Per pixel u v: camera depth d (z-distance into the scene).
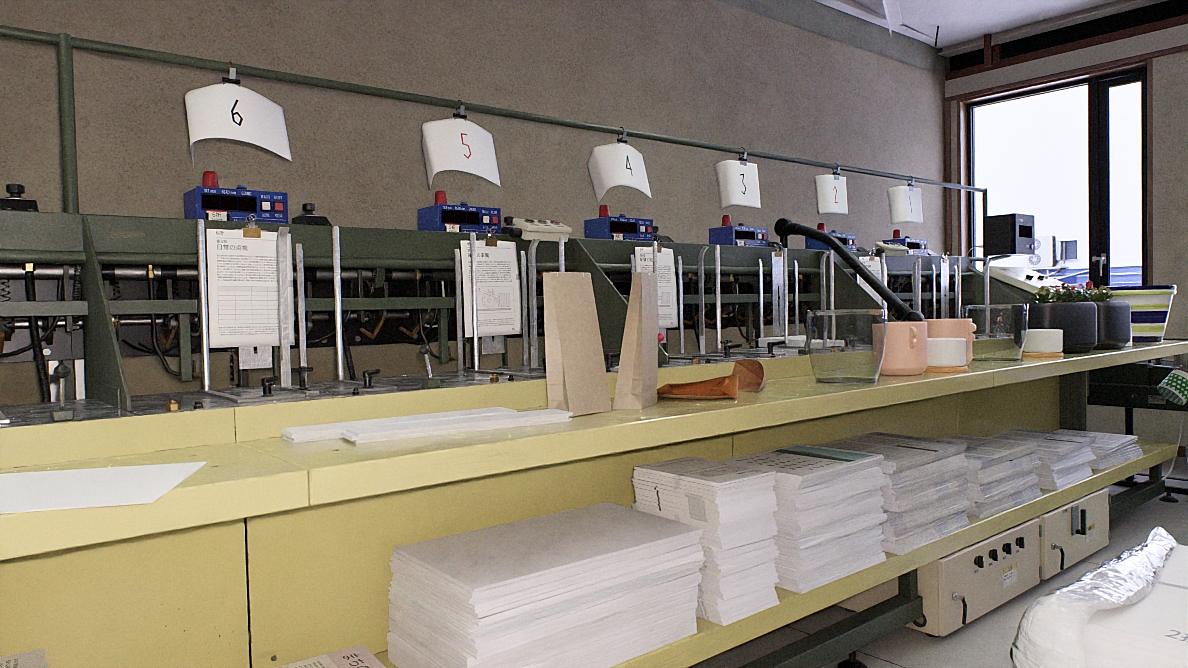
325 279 2.053
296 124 2.979
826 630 2.149
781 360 2.363
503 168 3.558
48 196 2.496
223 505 1.060
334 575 1.581
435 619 1.469
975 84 5.883
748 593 1.809
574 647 1.503
